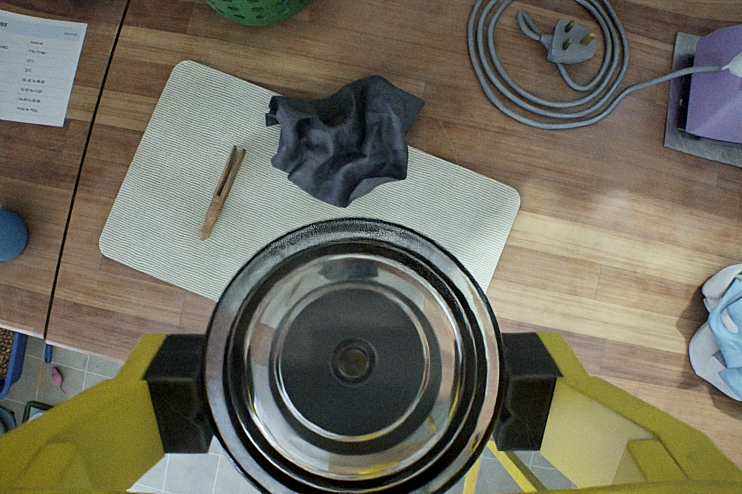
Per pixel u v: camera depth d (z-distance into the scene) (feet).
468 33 1.787
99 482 0.250
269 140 1.760
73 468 0.208
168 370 0.279
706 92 1.642
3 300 1.736
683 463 0.205
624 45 1.796
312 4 1.801
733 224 1.788
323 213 1.752
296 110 1.549
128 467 0.267
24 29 1.782
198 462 4.642
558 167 1.787
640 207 1.785
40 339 4.670
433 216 1.757
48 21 1.784
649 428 0.227
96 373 4.664
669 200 1.788
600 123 1.797
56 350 4.668
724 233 1.786
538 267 1.770
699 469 0.202
